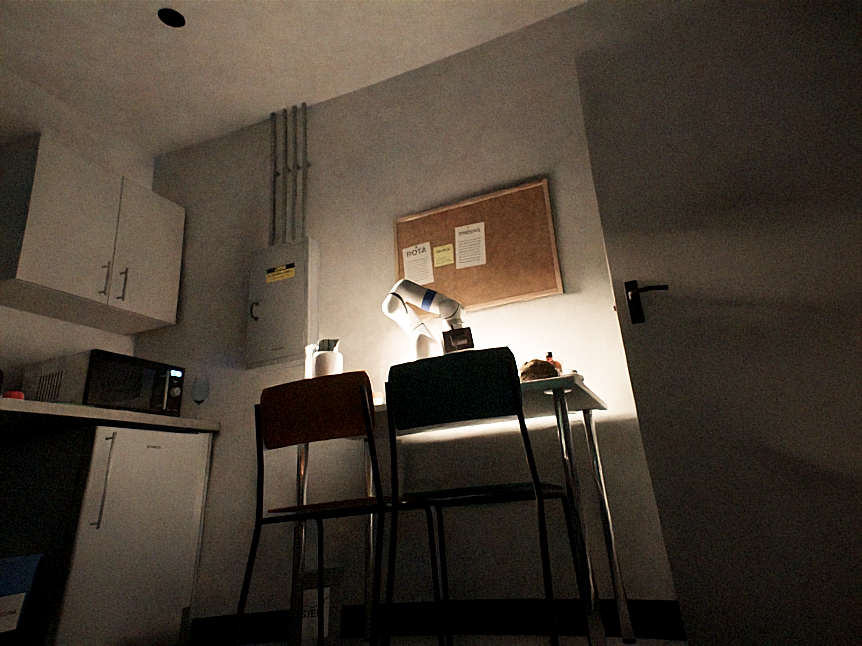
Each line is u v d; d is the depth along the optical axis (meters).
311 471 2.853
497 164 2.959
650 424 1.973
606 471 2.352
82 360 2.803
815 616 1.697
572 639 2.179
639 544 2.244
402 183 3.154
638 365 2.040
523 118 2.979
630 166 2.260
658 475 1.924
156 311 3.293
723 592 1.783
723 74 2.219
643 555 2.230
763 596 1.747
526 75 3.048
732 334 1.953
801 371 1.853
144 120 3.646
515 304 2.700
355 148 3.353
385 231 3.105
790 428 1.824
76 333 3.251
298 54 3.209
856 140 1.982
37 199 2.854
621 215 2.218
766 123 2.106
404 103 3.309
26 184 2.867
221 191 3.658
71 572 2.374
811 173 2.003
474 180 2.984
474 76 3.175
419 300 2.372
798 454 1.800
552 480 2.418
